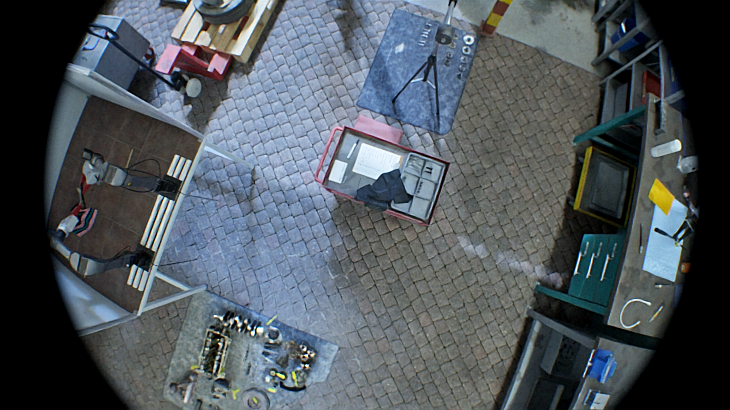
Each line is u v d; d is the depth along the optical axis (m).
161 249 1.571
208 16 2.331
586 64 2.592
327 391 2.209
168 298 1.806
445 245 2.366
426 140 2.482
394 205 1.949
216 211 2.398
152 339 2.247
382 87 2.537
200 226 2.380
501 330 2.276
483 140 2.488
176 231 2.373
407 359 2.246
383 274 2.335
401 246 2.364
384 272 2.337
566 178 2.442
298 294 2.312
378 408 2.191
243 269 2.336
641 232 1.483
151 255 1.516
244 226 2.381
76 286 1.413
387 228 2.382
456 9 2.655
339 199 2.413
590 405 1.308
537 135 2.492
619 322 1.422
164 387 2.185
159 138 1.633
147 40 2.389
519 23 2.642
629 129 2.267
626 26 2.300
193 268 2.336
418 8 2.654
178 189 1.566
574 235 2.381
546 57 2.599
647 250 1.470
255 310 2.292
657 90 2.034
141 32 2.634
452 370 2.233
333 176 1.975
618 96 2.336
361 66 2.570
